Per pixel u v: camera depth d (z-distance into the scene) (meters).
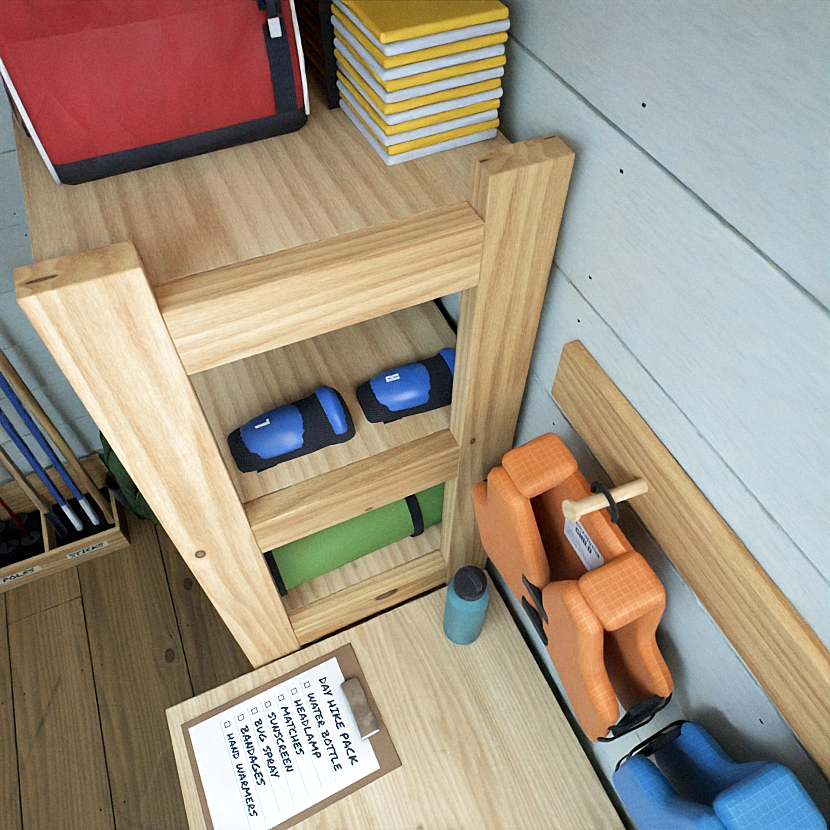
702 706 0.755
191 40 0.577
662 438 0.658
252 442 0.875
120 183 0.647
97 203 0.628
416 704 1.165
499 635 1.241
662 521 0.667
